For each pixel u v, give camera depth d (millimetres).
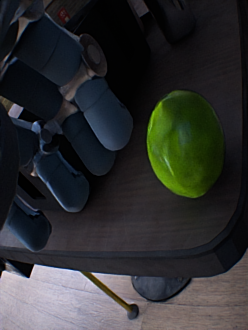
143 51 374
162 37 401
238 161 183
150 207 221
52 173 116
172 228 193
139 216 224
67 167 121
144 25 496
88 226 265
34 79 98
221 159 163
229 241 161
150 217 214
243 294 792
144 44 376
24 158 111
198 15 362
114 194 264
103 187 284
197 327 842
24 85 96
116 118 99
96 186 295
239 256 171
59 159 118
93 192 292
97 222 258
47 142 116
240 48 251
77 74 92
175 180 163
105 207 263
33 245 108
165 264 192
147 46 382
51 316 1373
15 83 94
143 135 286
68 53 85
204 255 166
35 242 108
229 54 259
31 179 274
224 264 171
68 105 108
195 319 865
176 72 312
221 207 173
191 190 166
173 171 160
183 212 194
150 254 195
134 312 1043
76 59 88
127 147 295
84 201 122
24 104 101
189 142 152
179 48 341
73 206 119
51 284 1534
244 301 775
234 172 180
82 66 90
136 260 205
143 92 340
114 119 98
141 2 609
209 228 171
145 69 376
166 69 333
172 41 357
